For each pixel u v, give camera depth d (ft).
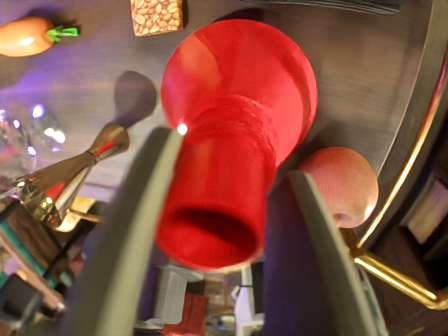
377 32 0.433
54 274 5.897
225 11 0.467
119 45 0.533
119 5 0.465
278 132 0.249
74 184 0.455
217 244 0.181
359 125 0.592
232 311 4.307
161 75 0.579
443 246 2.644
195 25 0.494
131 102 0.634
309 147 0.657
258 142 0.199
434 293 0.467
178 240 0.166
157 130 0.167
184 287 0.509
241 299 1.413
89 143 0.740
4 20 0.458
